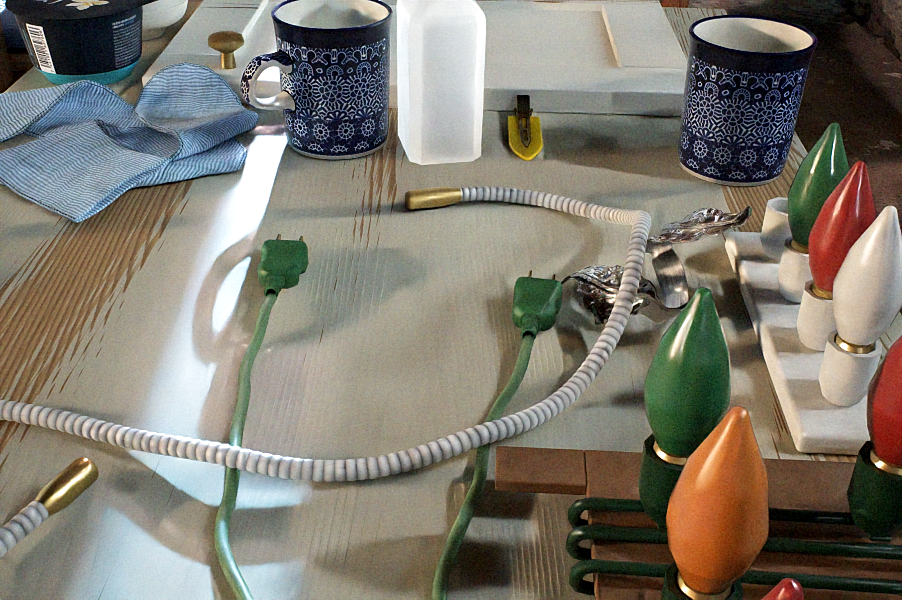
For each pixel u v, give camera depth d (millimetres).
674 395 347
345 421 477
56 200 649
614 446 465
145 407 482
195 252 605
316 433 469
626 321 513
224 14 925
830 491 414
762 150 676
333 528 419
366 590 392
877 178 2714
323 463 434
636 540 381
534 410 468
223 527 411
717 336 341
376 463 436
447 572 394
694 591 314
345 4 728
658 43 880
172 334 533
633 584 371
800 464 428
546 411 470
